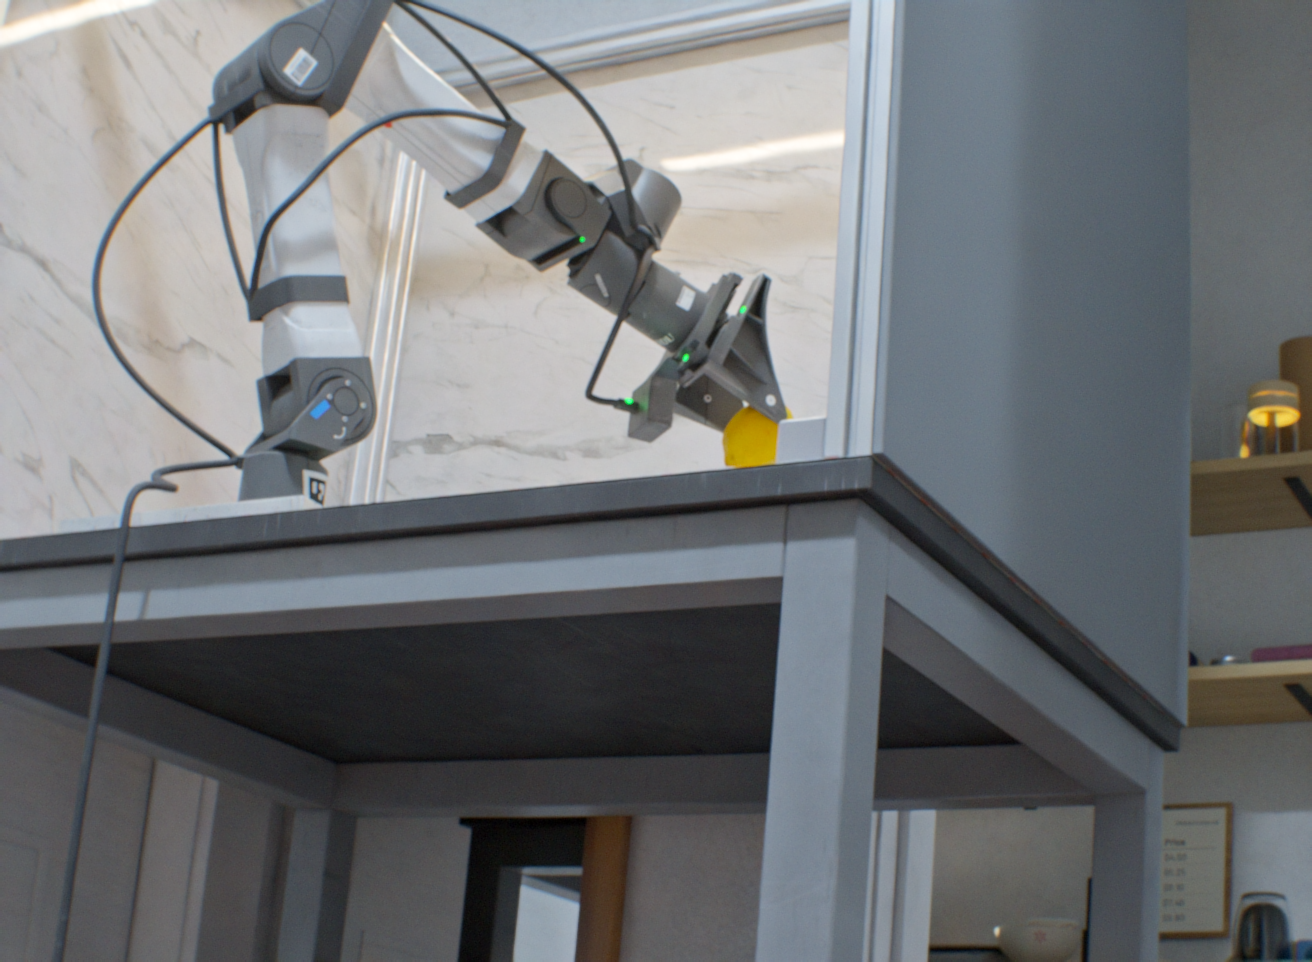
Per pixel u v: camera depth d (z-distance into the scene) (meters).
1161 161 1.816
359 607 1.357
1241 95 3.869
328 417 1.556
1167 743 1.710
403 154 2.321
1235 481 3.371
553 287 2.197
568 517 1.294
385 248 2.283
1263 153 3.810
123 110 1.941
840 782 1.163
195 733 1.884
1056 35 1.576
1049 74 1.551
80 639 1.506
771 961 1.147
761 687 1.642
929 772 1.775
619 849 2.072
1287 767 3.434
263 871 2.267
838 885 1.148
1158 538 1.703
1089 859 3.545
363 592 1.358
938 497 1.278
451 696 1.757
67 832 2.107
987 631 1.381
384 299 2.269
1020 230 1.457
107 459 1.891
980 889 3.620
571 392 2.143
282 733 1.958
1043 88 1.535
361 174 2.268
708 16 2.187
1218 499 3.455
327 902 2.029
